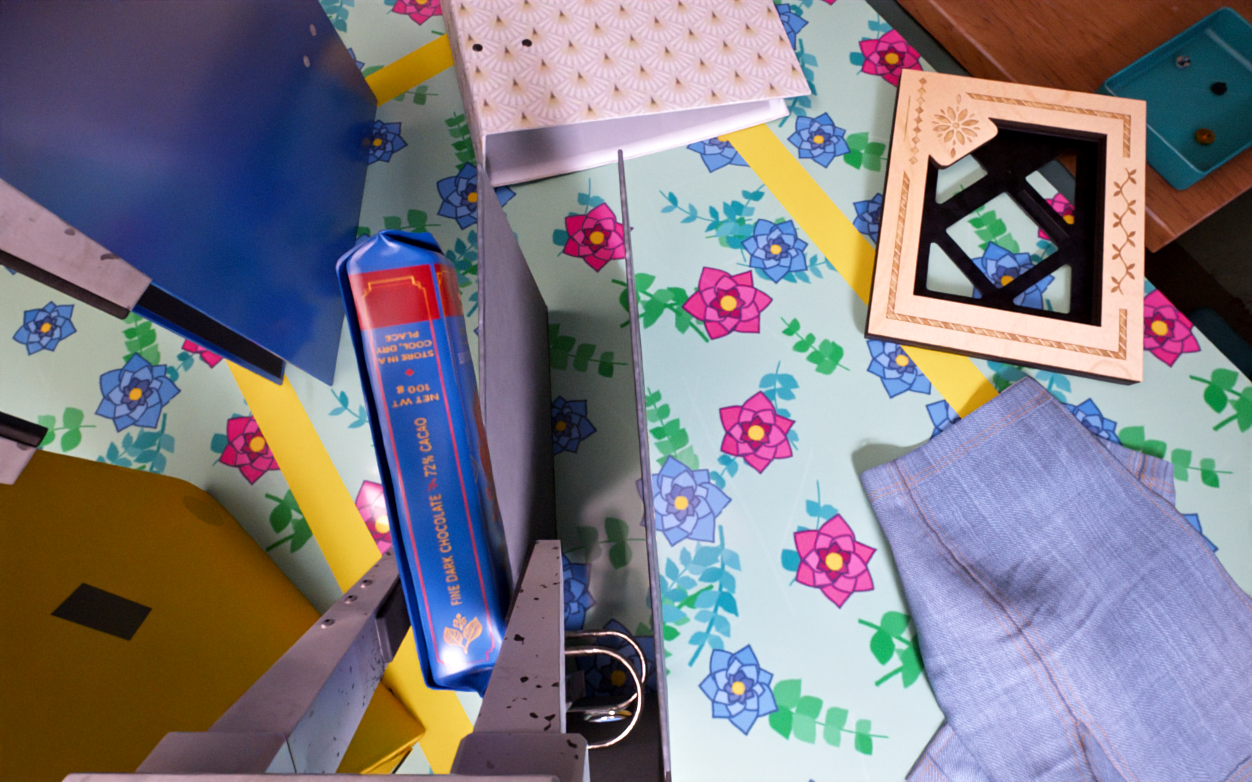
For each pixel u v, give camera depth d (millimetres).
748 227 548
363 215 569
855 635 454
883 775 429
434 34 622
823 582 465
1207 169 544
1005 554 456
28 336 550
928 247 529
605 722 373
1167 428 485
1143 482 470
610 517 485
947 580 435
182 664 314
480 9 534
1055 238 525
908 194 527
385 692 449
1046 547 452
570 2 549
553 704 119
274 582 459
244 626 383
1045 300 518
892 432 493
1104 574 448
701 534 478
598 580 472
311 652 134
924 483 477
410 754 445
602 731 354
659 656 271
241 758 105
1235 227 1117
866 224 544
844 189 555
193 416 522
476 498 153
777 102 574
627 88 527
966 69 649
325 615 146
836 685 445
